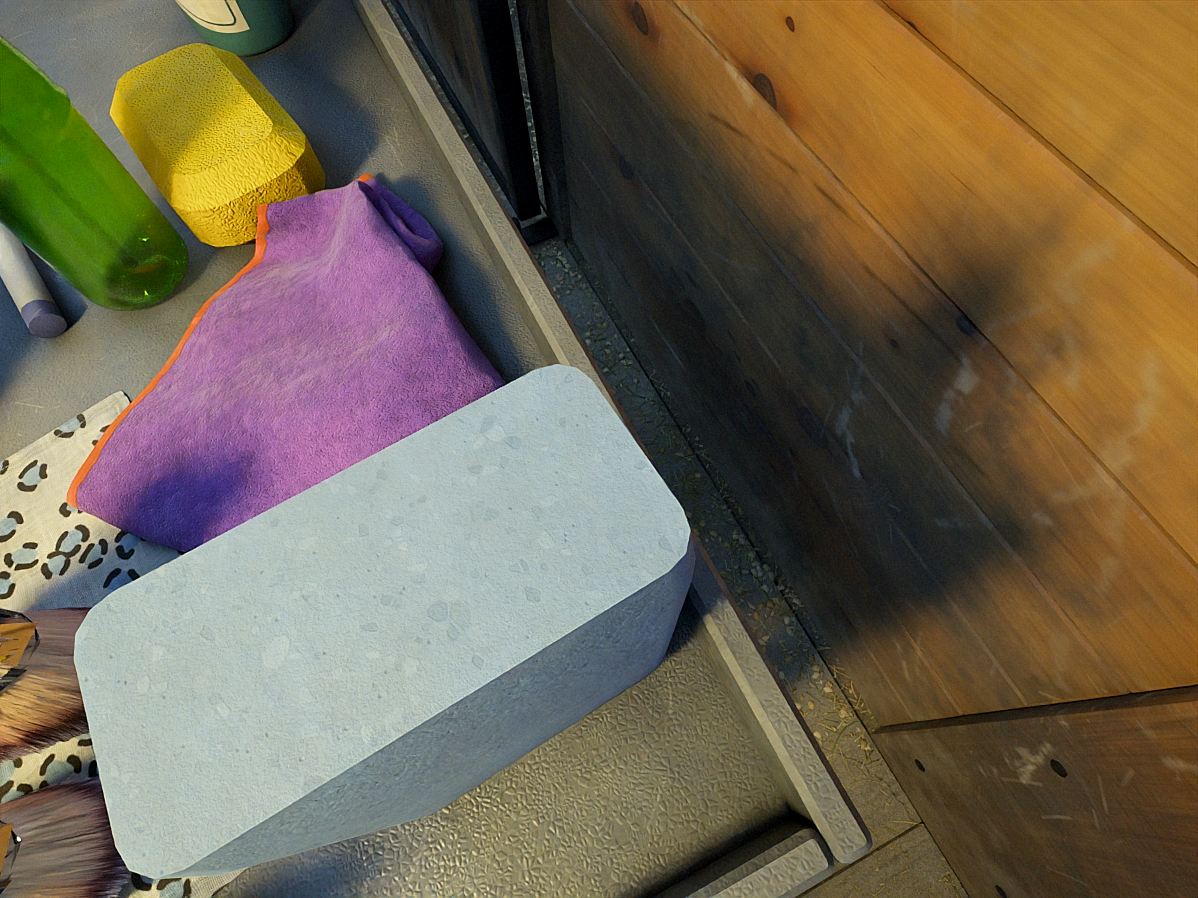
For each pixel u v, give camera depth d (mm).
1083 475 441
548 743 252
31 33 474
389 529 120
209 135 340
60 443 322
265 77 438
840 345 641
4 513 307
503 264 322
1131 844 523
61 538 300
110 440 308
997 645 611
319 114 419
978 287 456
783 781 227
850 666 972
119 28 471
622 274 1194
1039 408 452
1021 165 388
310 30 458
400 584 116
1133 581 440
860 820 208
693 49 660
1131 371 379
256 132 339
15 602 288
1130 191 338
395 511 122
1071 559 482
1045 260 400
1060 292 399
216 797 103
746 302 786
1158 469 389
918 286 509
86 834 215
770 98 580
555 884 232
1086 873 598
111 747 107
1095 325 388
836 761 952
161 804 103
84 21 477
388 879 236
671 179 833
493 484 123
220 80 360
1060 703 567
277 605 115
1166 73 302
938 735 756
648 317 1156
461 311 345
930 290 499
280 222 350
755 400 884
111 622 116
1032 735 585
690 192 799
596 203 1155
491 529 119
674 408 1217
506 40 1049
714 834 236
